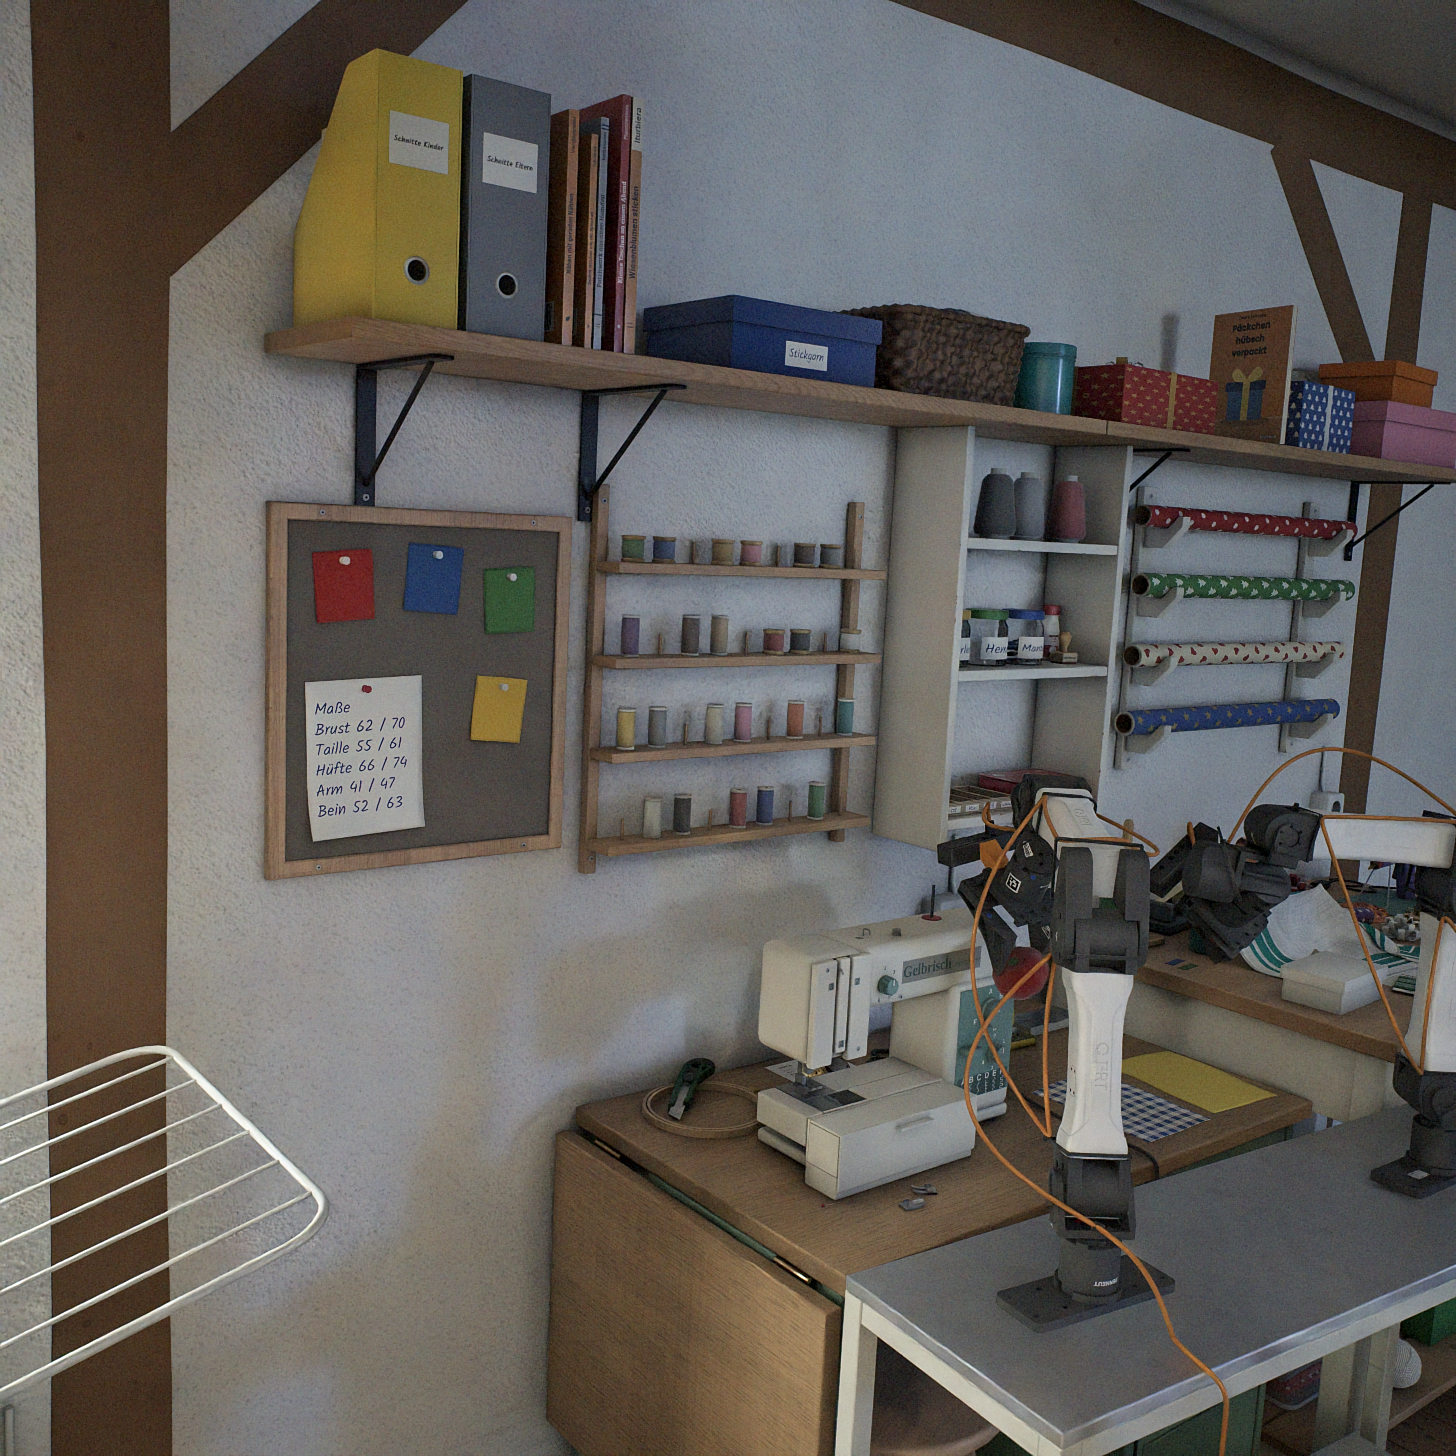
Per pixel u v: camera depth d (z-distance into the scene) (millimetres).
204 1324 1731
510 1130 1966
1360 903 2871
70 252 1481
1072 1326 1472
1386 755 3327
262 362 1619
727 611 2077
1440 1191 1833
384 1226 1865
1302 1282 1585
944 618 2172
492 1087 1939
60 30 1448
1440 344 3226
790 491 2119
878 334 1894
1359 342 3015
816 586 2176
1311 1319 1508
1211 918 1884
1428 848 1801
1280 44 2689
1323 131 2831
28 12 1430
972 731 2437
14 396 1469
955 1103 1868
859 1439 1559
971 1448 1764
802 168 2052
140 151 1510
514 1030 1948
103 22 1471
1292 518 2824
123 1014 1620
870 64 2103
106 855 1585
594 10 1815
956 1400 1839
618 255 1622
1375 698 3257
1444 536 3356
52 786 1541
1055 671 2319
